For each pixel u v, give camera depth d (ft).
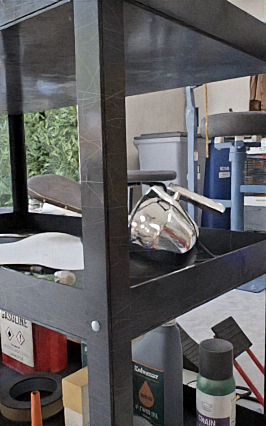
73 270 2.232
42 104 3.150
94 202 1.218
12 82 2.334
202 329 5.309
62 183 5.141
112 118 1.196
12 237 3.163
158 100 13.382
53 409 2.730
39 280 1.461
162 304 1.460
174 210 1.774
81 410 2.311
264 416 2.443
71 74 2.165
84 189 1.241
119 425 1.301
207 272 1.684
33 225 3.740
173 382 2.458
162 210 1.739
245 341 3.229
